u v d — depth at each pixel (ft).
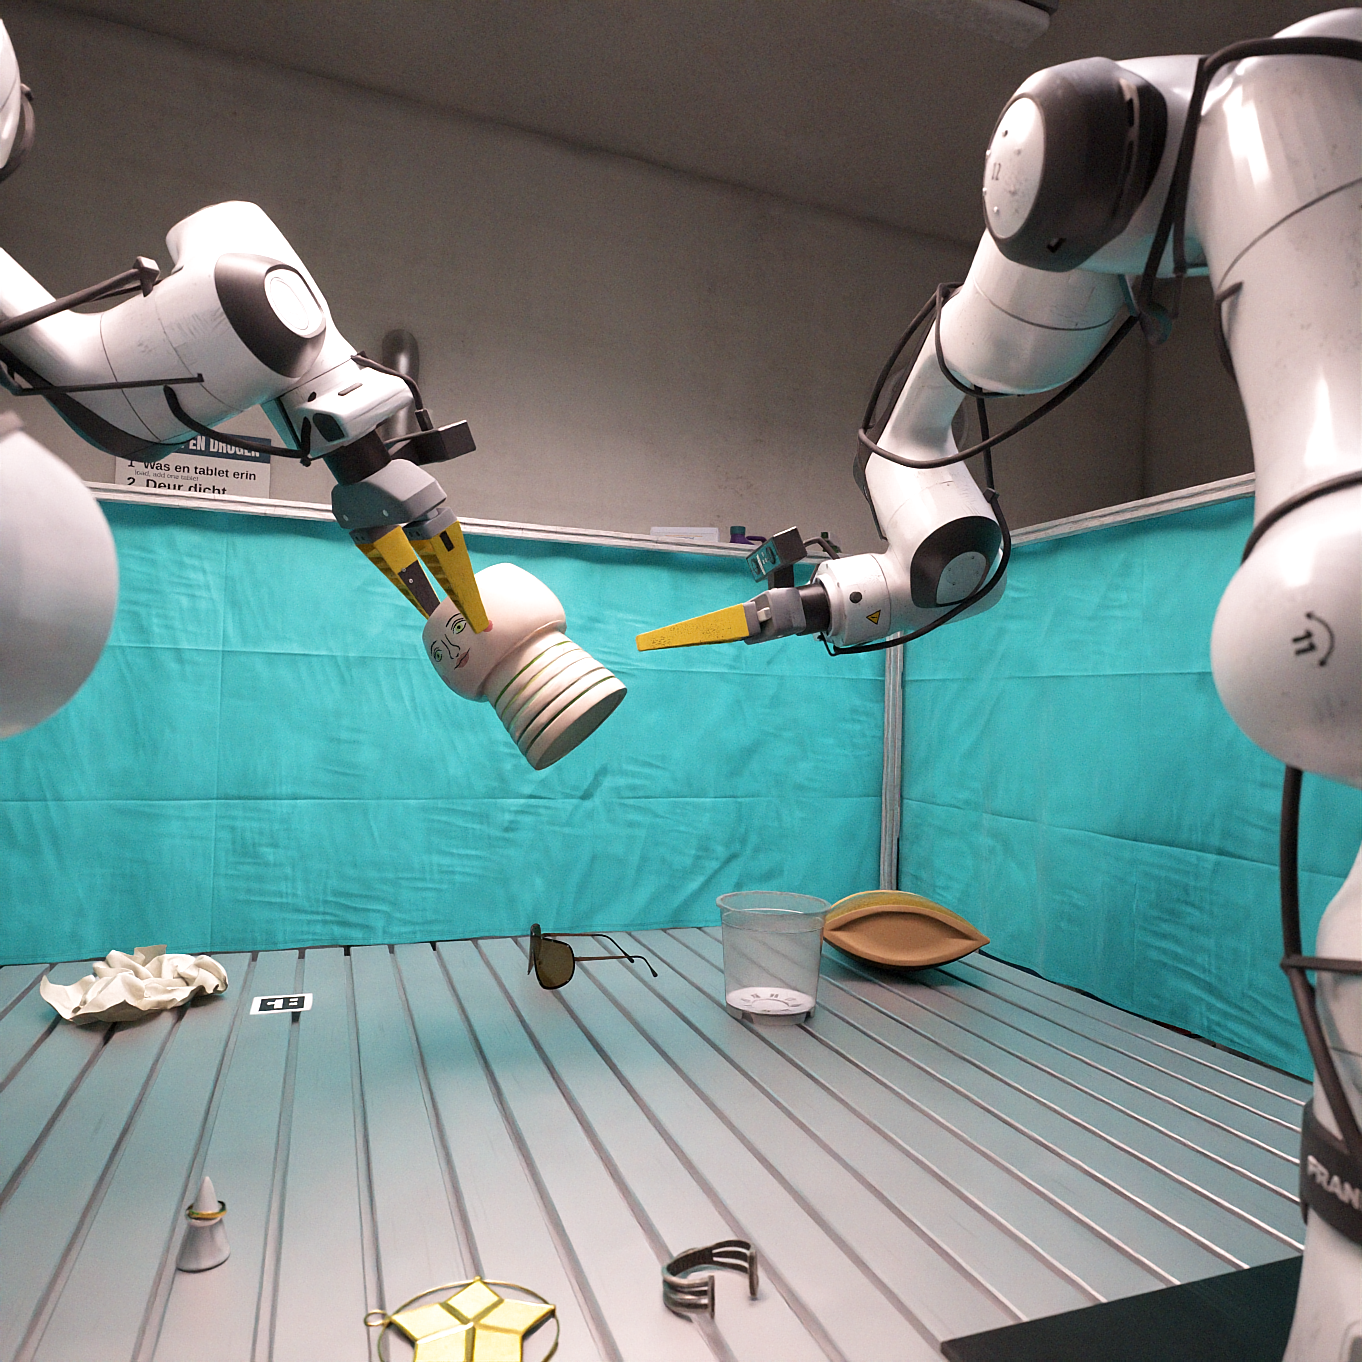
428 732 4.426
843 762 5.174
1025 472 9.806
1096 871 3.894
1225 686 1.188
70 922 3.922
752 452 8.604
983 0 5.950
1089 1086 2.915
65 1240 1.938
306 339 2.204
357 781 4.319
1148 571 3.686
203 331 2.074
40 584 0.805
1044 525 4.114
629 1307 1.778
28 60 6.509
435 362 7.536
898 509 2.927
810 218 8.854
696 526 8.387
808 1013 3.534
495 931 4.546
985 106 7.335
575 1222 2.064
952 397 2.842
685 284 8.365
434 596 2.967
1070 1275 1.930
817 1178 2.290
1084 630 4.005
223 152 6.967
